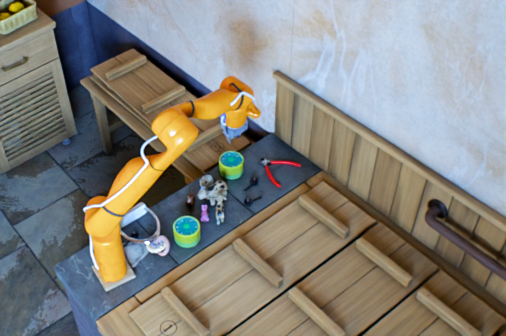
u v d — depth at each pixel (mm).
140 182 1806
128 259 2236
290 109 2405
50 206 3158
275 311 2007
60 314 2715
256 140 2736
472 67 1652
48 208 3150
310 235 2196
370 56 1947
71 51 3652
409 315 1935
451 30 1654
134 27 3192
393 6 1780
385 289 2011
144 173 1784
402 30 1794
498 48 1560
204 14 2611
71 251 2948
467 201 1844
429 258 2085
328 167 2381
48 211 3136
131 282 2167
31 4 2967
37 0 3347
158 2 2876
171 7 2803
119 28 3341
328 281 2059
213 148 2625
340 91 2140
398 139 2013
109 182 3225
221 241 2243
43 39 2960
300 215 2262
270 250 2173
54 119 3262
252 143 2705
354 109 2123
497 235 1828
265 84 2486
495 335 1893
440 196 1955
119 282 2156
